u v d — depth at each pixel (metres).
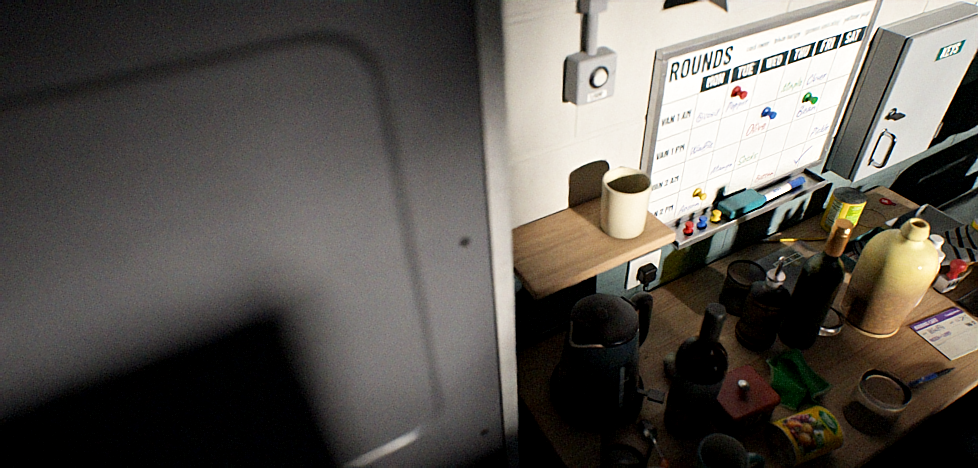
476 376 0.798
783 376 1.134
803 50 1.125
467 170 0.590
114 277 0.480
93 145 0.419
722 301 1.311
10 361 0.475
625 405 1.076
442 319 0.697
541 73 0.875
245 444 0.663
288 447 0.702
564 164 1.005
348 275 0.601
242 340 0.580
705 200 1.250
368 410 0.738
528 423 1.204
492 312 0.738
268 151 0.486
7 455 0.521
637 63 0.957
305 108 0.482
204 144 0.457
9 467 0.529
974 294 1.322
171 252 0.493
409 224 0.595
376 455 0.791
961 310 1.288
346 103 0.497
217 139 0.460
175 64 0.410
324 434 0.722
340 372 0.675
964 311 1.289
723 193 1.268
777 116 1.205
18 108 0.384
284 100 0.469
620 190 1.018
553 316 1.244
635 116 1.024
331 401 0.695
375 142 0.532
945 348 1.212
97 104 0.406
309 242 0.556
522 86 0.871
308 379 0.655
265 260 0.542
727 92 1.085
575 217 1.047
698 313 1.309
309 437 0.711
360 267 0.604
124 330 0.510
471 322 0.728
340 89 0.488
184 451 0.623
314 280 0.583
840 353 1.213
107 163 0.430
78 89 0.392
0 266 0.432
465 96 0.541
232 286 0.540
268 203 0.512
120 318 0.502
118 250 0.469
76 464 0.563
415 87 0.510
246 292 0.551
